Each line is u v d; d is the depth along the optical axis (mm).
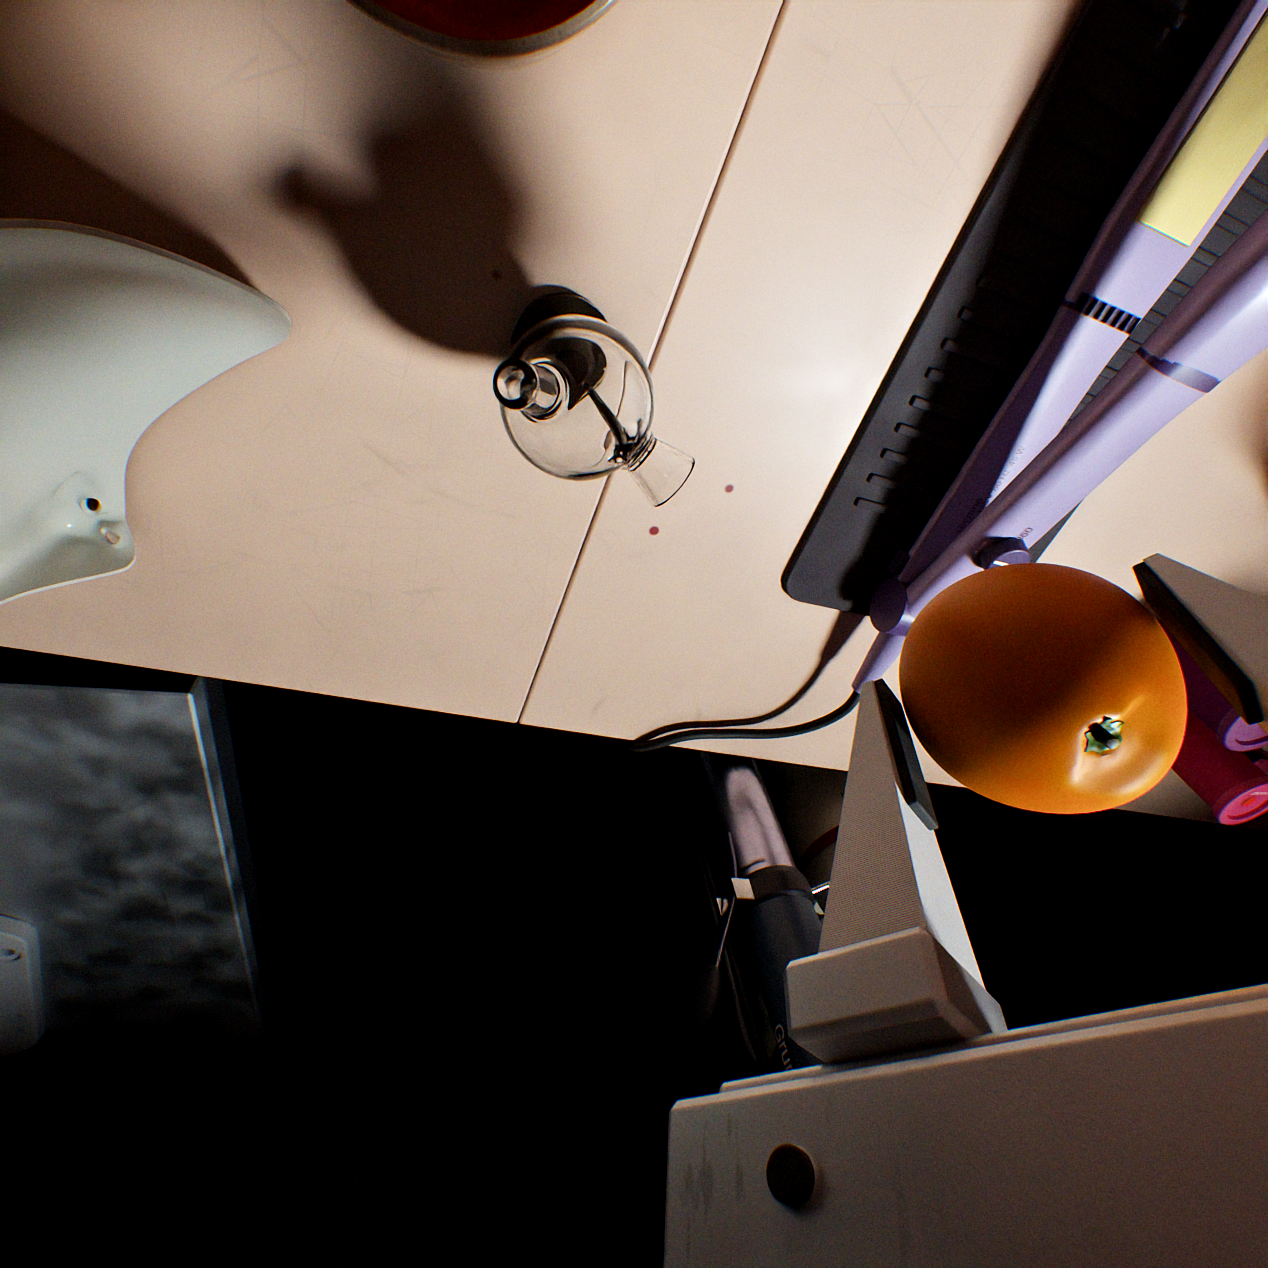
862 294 235
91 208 187
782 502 281
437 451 244
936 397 260
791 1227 80
